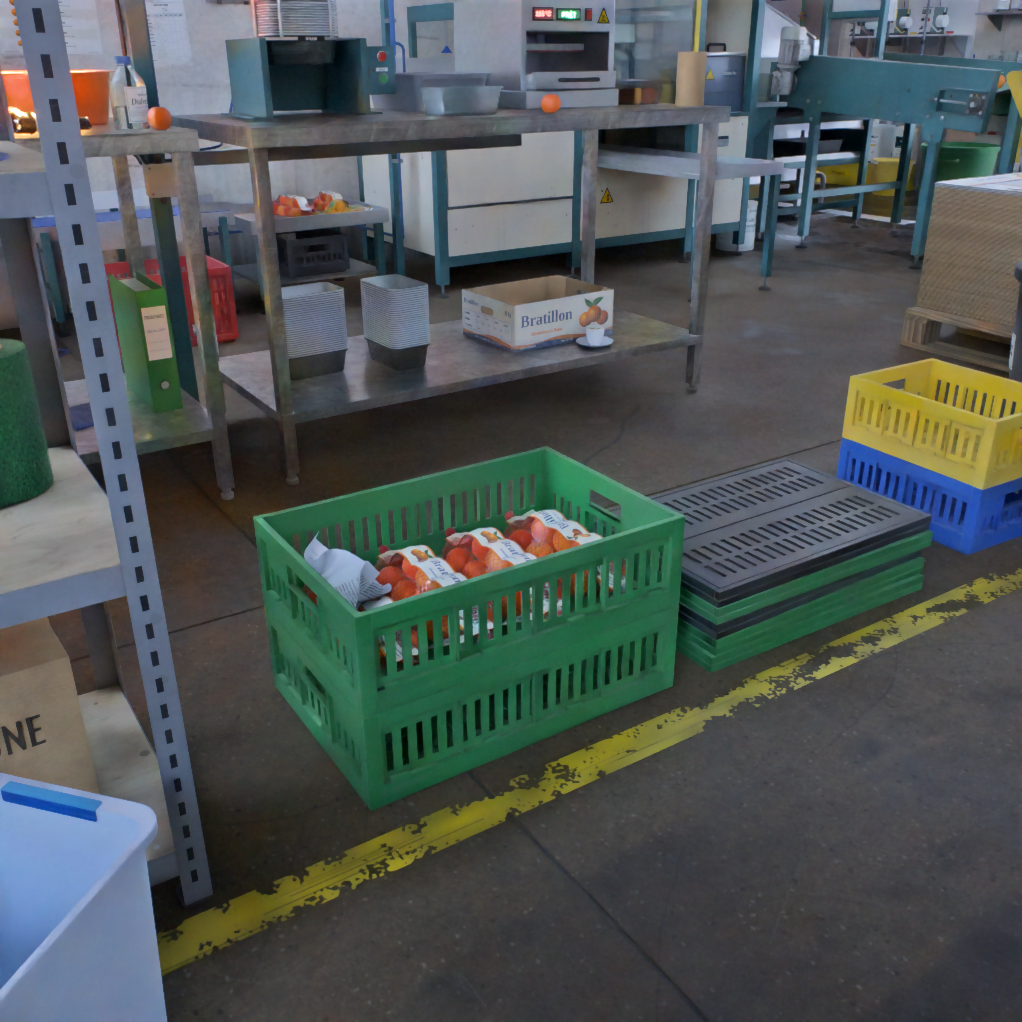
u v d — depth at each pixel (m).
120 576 1.143
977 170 5.987
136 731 1.550
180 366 3.007
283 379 2.576
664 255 5.736
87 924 0.938
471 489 1.890
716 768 1.612
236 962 1.274
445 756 1.566
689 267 5.406
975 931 1.309
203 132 2.565
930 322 3.828
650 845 1.456
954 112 4.913
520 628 1.657
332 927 1.324
